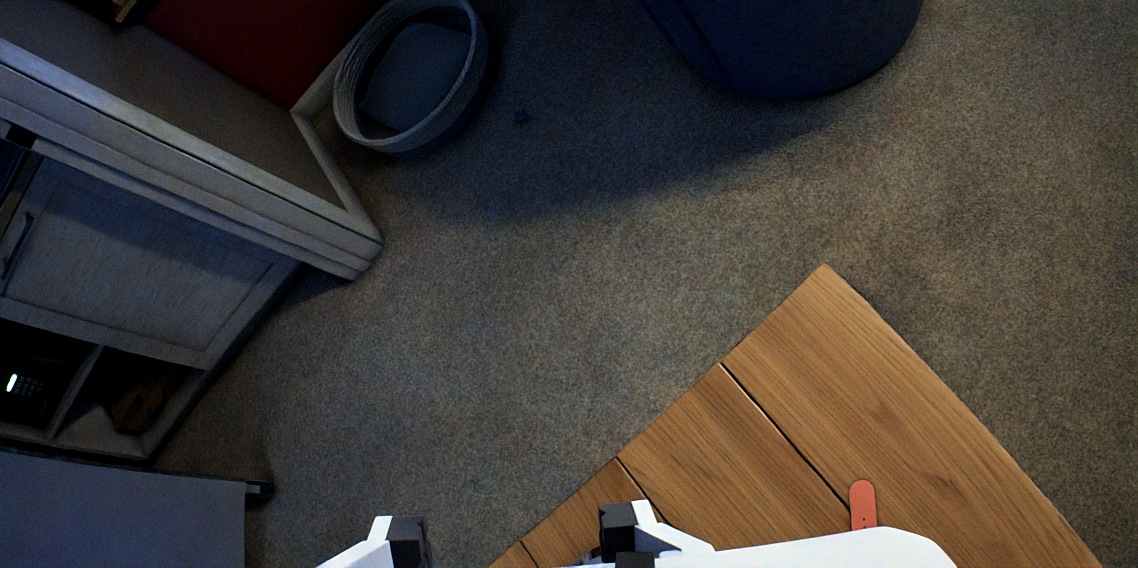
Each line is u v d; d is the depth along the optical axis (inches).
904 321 48.31
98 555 48.94
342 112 72.17
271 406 71.91
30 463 44.56
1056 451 41.55
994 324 45.47
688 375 54.11
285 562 66.40
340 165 75.92
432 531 60.08
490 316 62.78
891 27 48.69
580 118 63.92
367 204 72.56
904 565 5.65
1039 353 43.61
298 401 70.32
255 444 71.77
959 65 50.48
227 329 68.75
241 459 72.26
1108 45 45.17
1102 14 45.76
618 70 63.51
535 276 61.84
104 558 49.44
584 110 63.95
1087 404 41.28
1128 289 41.50
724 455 22.68
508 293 62.57
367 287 69.76
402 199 70.59
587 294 59.34
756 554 6.12
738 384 23.10
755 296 53.40
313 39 73.00
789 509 21.40
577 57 65.81
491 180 66.39
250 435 72.41
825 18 44.60
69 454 74.49
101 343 58.54
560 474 56.47
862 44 48.66
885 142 51.81
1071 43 46.65
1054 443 41.75
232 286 65.69
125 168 45.34
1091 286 42.84
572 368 58.29
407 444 63.29
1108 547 38.16
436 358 64.15
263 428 71.74
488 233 65.03
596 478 24.30
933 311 47.57
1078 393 41.74
